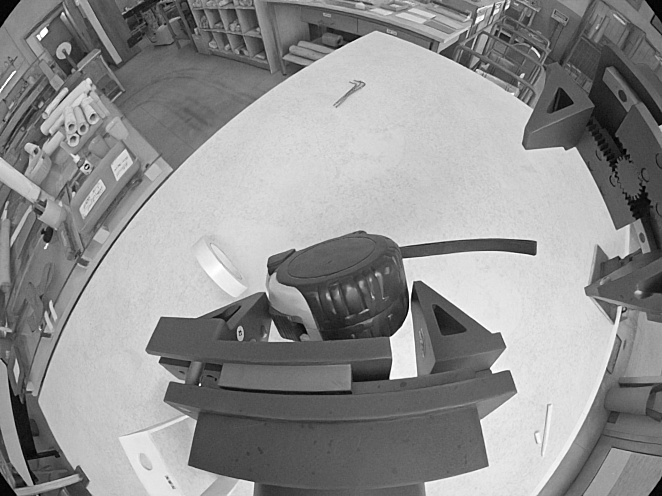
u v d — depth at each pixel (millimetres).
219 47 1985
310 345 71
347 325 99
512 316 402
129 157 625
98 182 606
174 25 2346
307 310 101
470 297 420
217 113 1785
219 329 79
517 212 472
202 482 314
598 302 379
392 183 501
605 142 72
